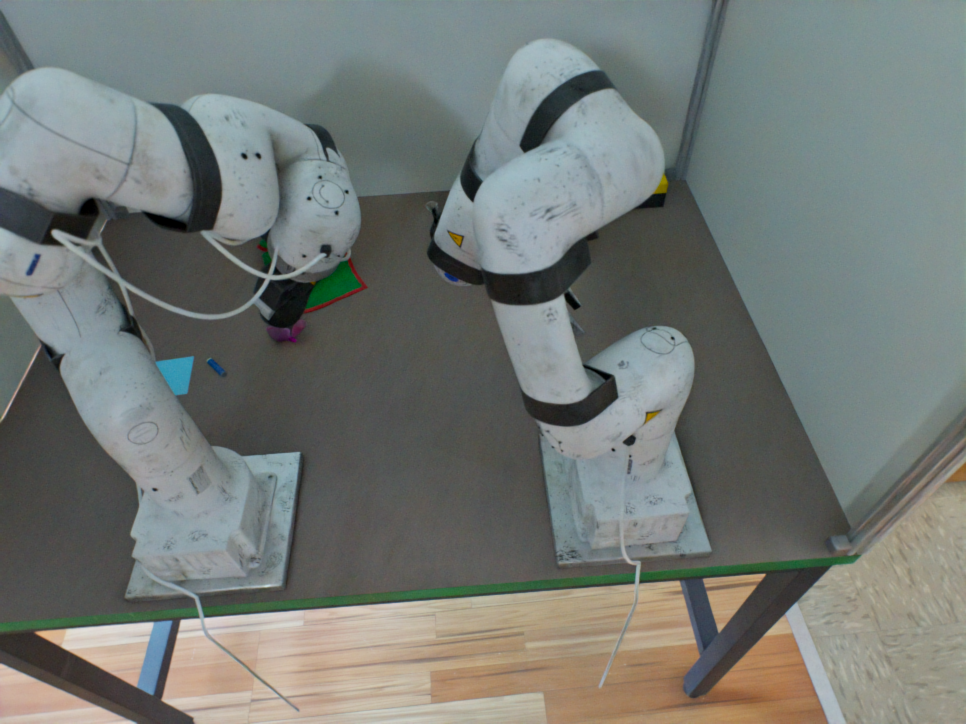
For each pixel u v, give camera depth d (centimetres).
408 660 142.3
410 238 116.8
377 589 74.5
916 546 155.1
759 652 140.7
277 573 74.6
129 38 100.5
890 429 68.5
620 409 55.0
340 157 62.1
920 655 139.1
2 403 93.2
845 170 73.1
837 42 72.8
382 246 115.6
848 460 76.8
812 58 78.2
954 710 132.0
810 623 144.3
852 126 71.2
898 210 64.7
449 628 146.5
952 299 58.3
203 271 112.9
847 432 76.6
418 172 122.6
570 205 46.2
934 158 59.3
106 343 61.1
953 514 160.1
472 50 105.5
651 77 111.1
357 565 76.5
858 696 134.3
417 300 106.1
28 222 42.2
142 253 116.9
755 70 93.2
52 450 89.0
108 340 61.5
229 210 51.0
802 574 81.7
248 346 100.6
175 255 116.1
